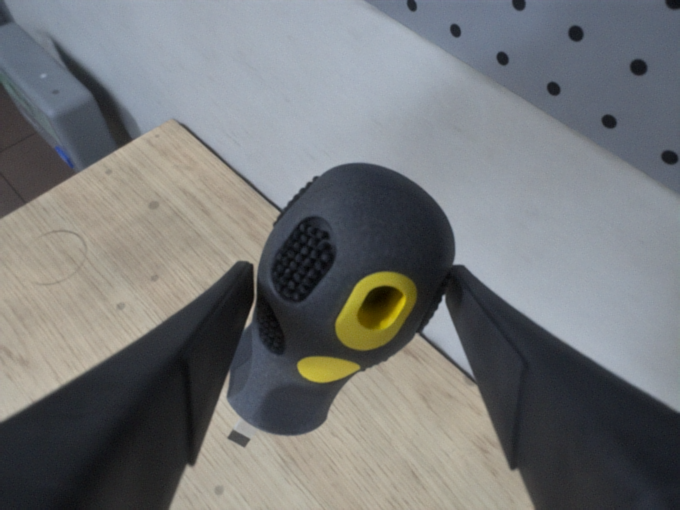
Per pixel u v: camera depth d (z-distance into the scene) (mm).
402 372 490
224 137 588
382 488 439
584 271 311
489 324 107
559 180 284
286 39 389
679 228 249
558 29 209
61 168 1778
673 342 294
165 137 634
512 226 333
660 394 327
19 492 52
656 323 295
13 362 489
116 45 664
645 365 321
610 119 216
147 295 526
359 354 130
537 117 270
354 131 397
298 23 367
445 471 446
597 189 270
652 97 198
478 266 385
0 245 553
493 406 102
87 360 491
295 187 532
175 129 640
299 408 157
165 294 527
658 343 302
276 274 128
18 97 812
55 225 567
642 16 184
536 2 209
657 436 64
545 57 220
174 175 604
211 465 446
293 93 427
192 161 615
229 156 612
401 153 371
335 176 127
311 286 125
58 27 805
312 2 343
